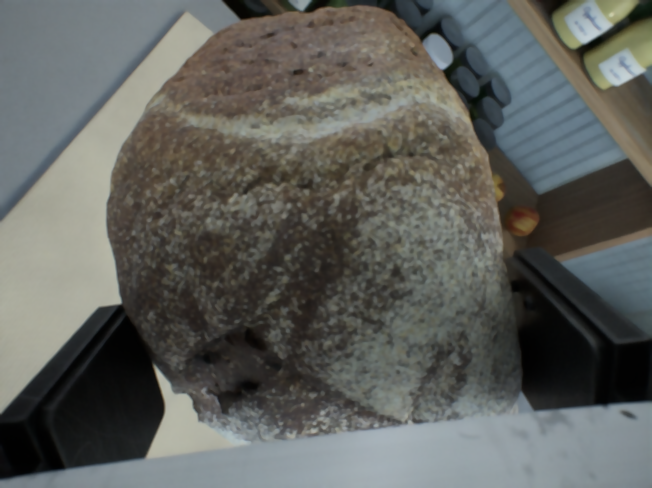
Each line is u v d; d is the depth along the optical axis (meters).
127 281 0.095
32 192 0.401
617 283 1.472
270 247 0.076
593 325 0.075
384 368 0.079
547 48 0.802
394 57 0.097
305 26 0.114
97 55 0.475
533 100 1.180
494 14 1.080
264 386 0.093
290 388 0.092
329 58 0.099
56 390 0.081
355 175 0.078
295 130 0.085
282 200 0.077
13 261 0.378
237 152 0.083
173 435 0.406
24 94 0.424
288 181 0.080
